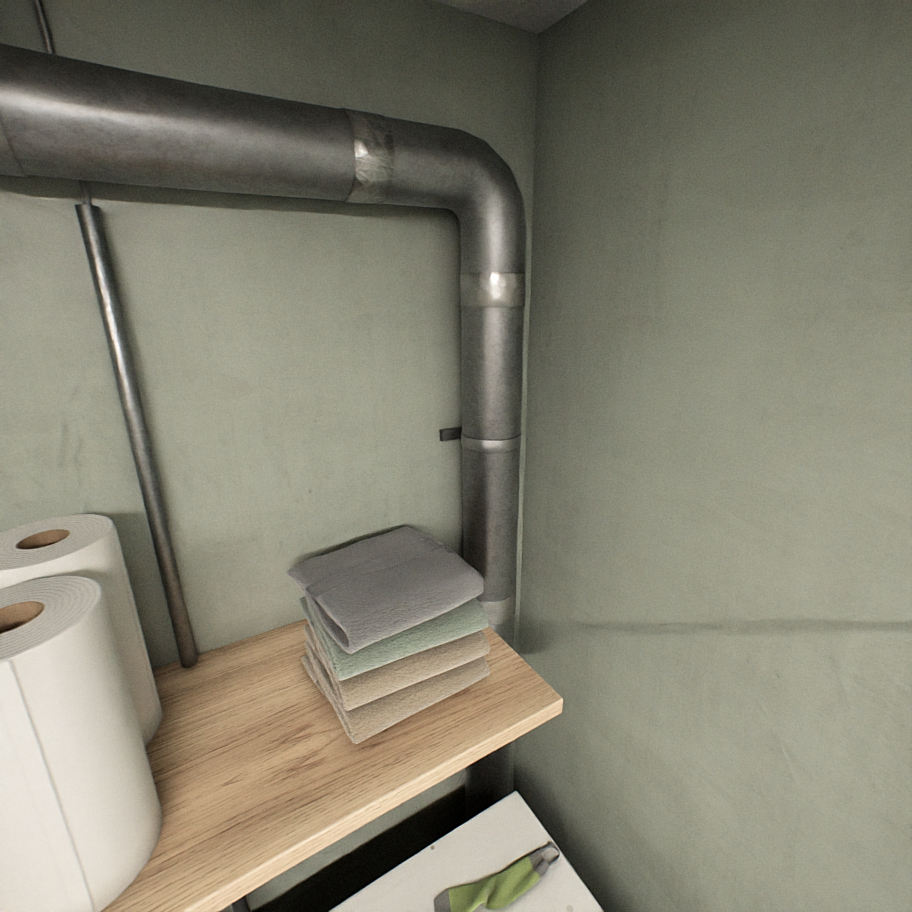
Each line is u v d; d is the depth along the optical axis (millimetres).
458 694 682
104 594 537
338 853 1027
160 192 586
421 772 572
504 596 919
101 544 531
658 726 810
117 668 448
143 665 603
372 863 1089
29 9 498
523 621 1112
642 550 778
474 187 681
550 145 798
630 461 769
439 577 648
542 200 836
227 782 562
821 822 606
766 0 510
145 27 543
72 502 622
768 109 523
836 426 518
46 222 542
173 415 656
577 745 1014
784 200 524
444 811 1172
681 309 649
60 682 390
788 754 626
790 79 502
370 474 833
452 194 678
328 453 785
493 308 751
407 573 657
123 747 450
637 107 653
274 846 498
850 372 499
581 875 1083
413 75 699
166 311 621
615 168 699
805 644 584
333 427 778
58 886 424
